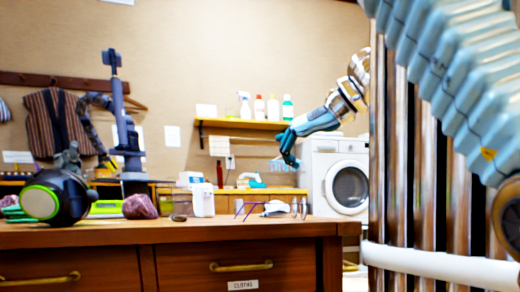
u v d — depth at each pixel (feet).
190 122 10.460
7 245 1.934
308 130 2.349
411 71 0.929
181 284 2.354
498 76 0.782
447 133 0.922
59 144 9.321
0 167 9.259
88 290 2.188
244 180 10.234
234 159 11.032
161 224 2.344
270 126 10.693
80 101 7.813
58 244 2.008
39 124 9.118
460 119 0.870
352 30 11.443
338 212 10.754
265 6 10.523
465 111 0.847
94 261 2.170
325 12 11.084
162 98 10.124
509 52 0.811
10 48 8.891
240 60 10.577
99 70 9.544
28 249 2.055
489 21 0.812
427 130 1.372
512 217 0.821
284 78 11.059
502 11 0.835
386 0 0.903
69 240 2.021
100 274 2.193
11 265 2.041
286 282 2.582
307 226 2.449
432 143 1.362
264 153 11.281
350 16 11.344
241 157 11.086
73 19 9.176
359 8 11.386
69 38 9.221
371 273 1.774
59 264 2.115
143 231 2.132
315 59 11.247
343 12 11.254
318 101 11.515
